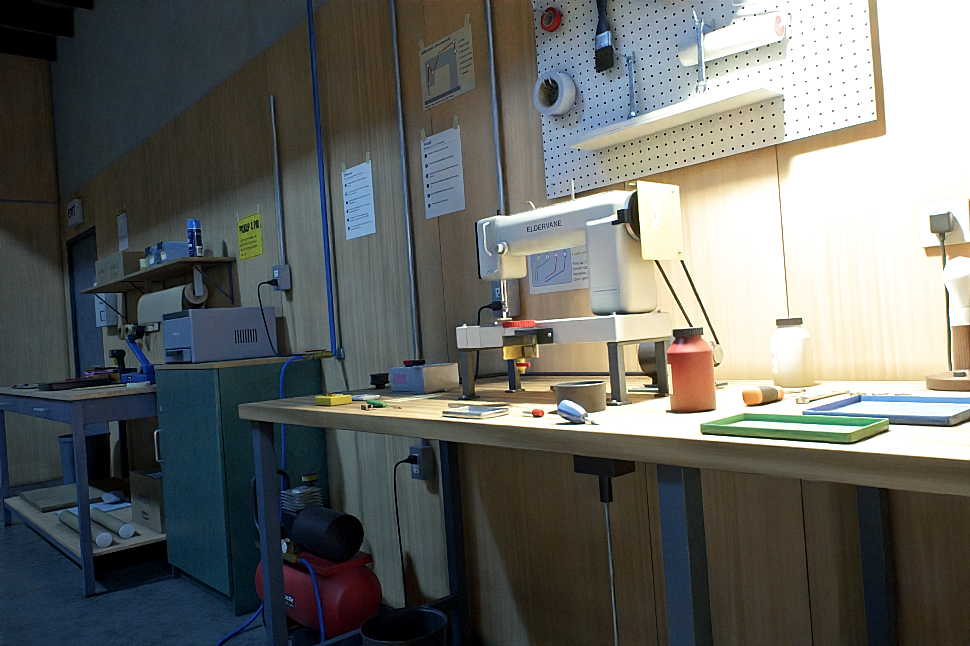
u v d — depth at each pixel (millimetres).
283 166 3402
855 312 1539
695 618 1026
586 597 2138
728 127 1707
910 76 1440
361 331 2972
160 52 4561
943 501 1433
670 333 1507
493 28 2312
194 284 3891
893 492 1501
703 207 1792
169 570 3603
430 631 2133
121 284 4702
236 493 2954
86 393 3305
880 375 1508
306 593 2412
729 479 1776
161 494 3606
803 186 1607
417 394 1978
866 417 994
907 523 1484
